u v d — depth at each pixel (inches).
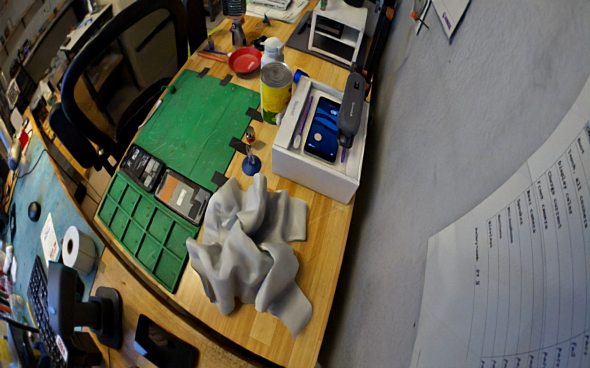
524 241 2.89
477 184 5.71
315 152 15.83
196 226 15.32
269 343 12.87
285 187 17.65
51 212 12.17
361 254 17.83
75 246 9.99
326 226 16.69
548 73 2.17
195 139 18.42
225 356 11.65
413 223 10.26
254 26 27.03
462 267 5.33
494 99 5.13
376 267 13.59
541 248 2.21
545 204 2.31
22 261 7.90
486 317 3.52
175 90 20.70
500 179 4.47
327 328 20.27
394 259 11.28
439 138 9.39
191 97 20.44
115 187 15.50
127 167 16.24
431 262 7.22
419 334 6.22
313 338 13.28
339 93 18.53
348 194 16.16
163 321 11.79
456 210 6.74
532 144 3.08
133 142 17.30
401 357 7.01
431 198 9.02
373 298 12.31
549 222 2.08
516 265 3.00
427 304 6.51
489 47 5.37
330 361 15.43
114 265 12.48
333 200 17.63
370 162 24.13
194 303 13.25
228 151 18.25
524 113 3.46
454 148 7.77
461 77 7.75
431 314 6.05
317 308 14.17
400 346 7.45
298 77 21.60
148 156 16.92
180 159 17.45
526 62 3.18
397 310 8.96
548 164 2.31
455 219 6.67
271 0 29.15
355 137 16.54
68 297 6.06
